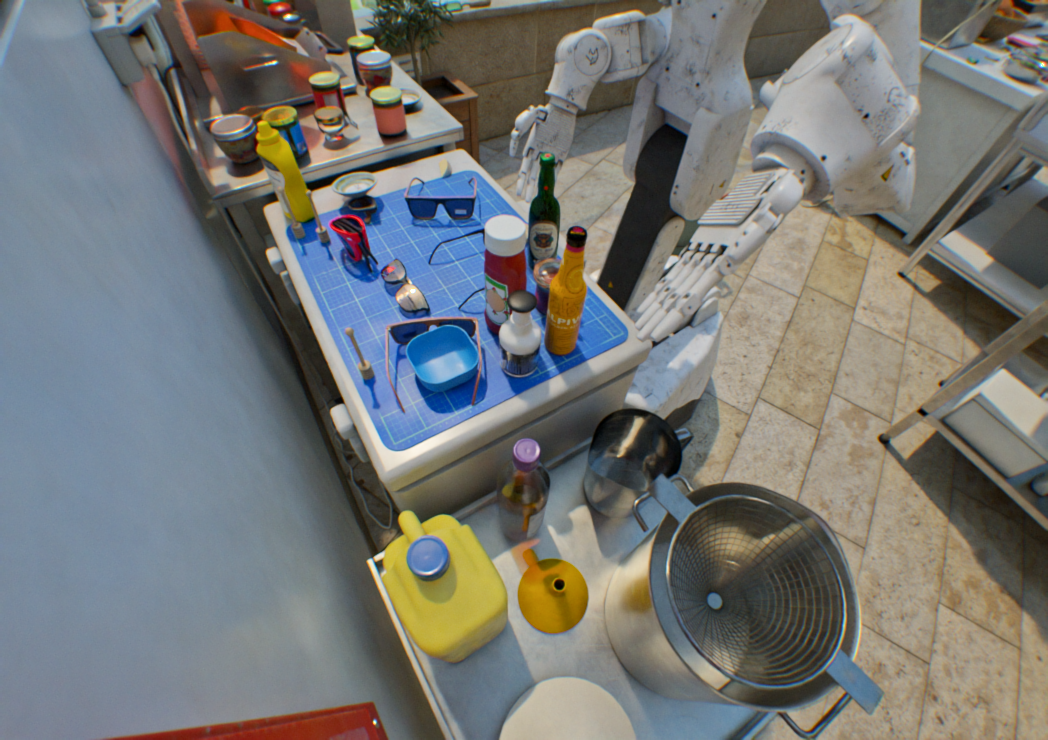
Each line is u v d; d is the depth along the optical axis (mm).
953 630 1282
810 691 462
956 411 1385
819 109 328
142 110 833
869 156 345
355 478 1486
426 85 2259
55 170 360
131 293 420
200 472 399
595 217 2344
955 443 1410
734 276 2142
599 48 709
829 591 504
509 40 2359
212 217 1157
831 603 534
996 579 1372
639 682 675
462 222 933
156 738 176
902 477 1575
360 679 559
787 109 340
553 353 744
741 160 2780
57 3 546
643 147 936
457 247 887
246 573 393
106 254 398
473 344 693
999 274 1923
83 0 696
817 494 1526
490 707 649
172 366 446
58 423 237
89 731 166
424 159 1072
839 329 1982
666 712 653
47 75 421
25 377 225
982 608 1319
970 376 1296
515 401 696
